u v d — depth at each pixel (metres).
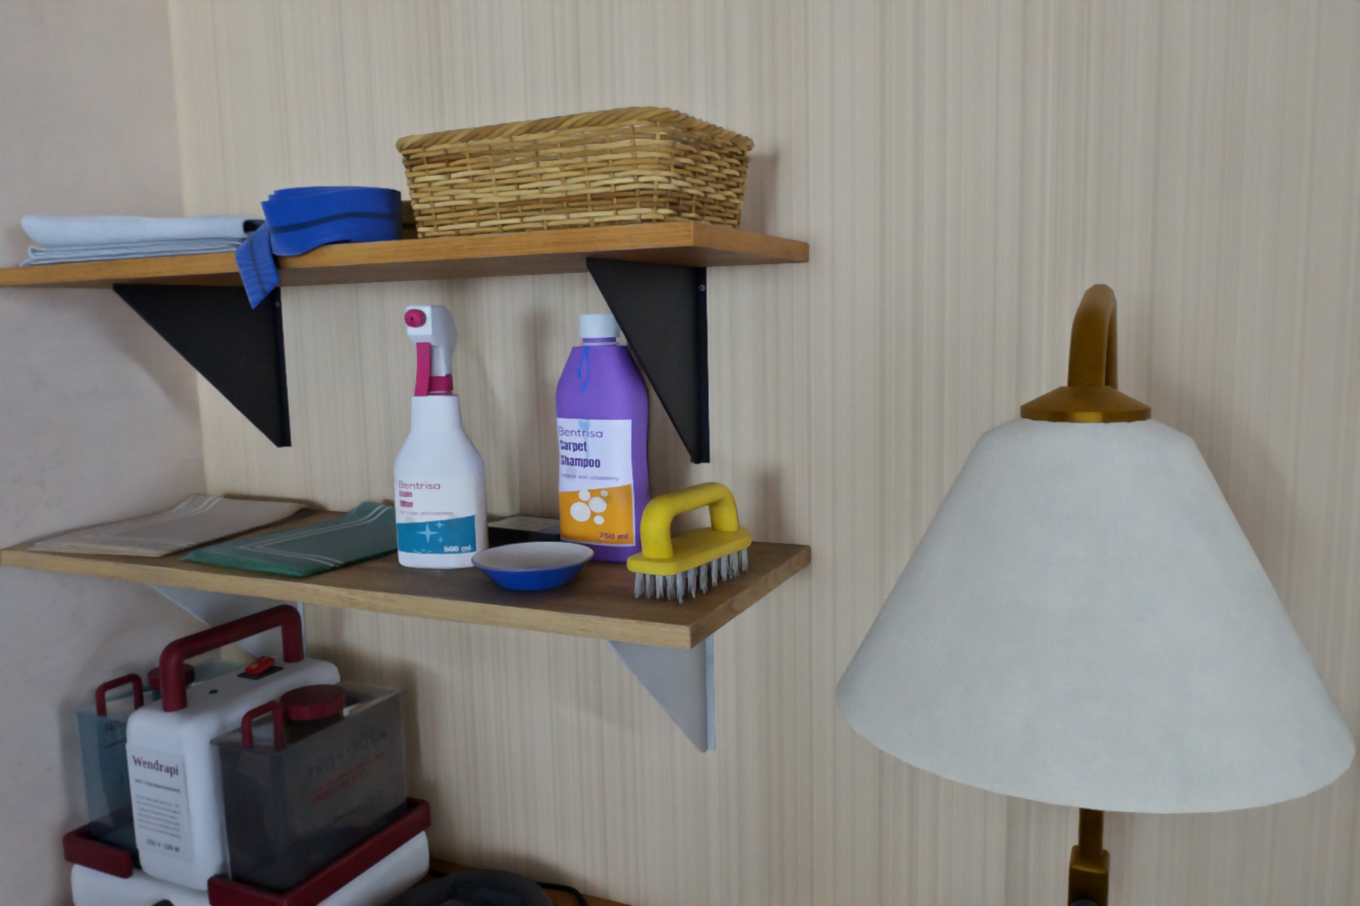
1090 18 0.881
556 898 1.214
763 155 1.016
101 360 1.251
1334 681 0.870
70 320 1.213
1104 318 0.536
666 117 0.791
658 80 1.051
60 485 1.209
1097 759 0.430
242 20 1.266
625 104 1.070
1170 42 0.859
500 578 0.882
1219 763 0.426
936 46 0.936
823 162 0.993
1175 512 0.466
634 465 0.979
